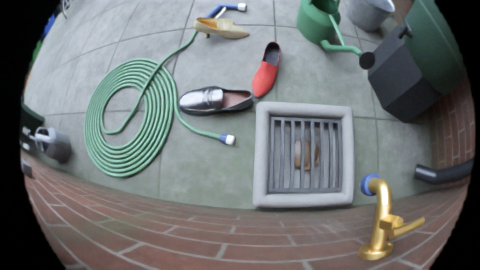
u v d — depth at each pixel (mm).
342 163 695
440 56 325
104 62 934
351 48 604
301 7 776
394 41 591
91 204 362
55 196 261
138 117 840
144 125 818
